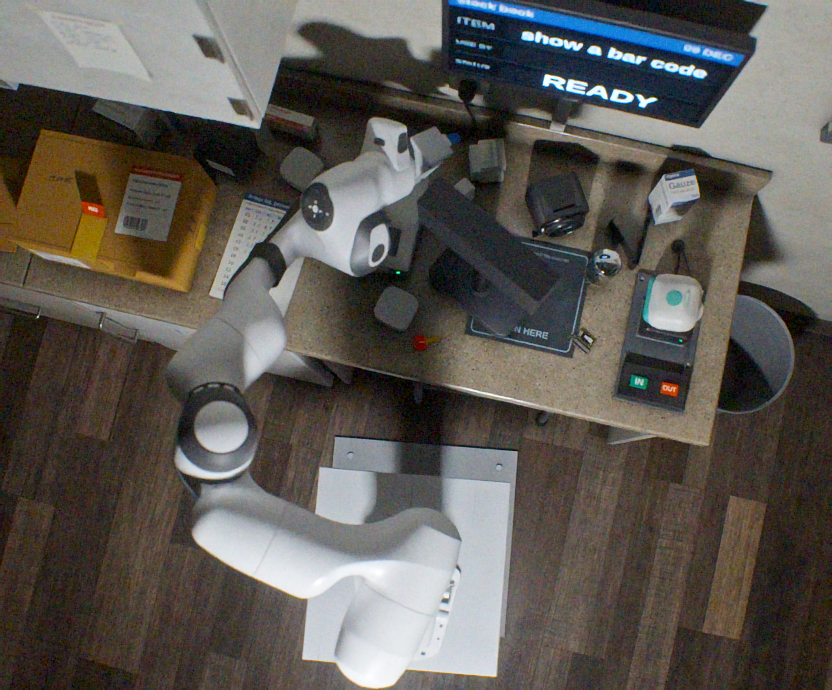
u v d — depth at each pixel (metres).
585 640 2.370
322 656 1.502
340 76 1.583
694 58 1.093
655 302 1.403
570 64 1.191
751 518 2.404
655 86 1.192
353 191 1.268
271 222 1.639
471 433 2.471
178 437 1.113
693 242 1.605
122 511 2.472
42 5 0.968
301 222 1.368
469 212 1.270
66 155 1.514
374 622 1.136
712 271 1.596
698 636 2.359
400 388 2.498
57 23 1.009
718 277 1.593
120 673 2.401
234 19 1.012
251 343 1.208
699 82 1.150
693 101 1.206
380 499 1.541
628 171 1.631
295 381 2.512
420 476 1.545
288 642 2.399
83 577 2.447
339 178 1.267
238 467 1.122
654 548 2.402
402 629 1.136
